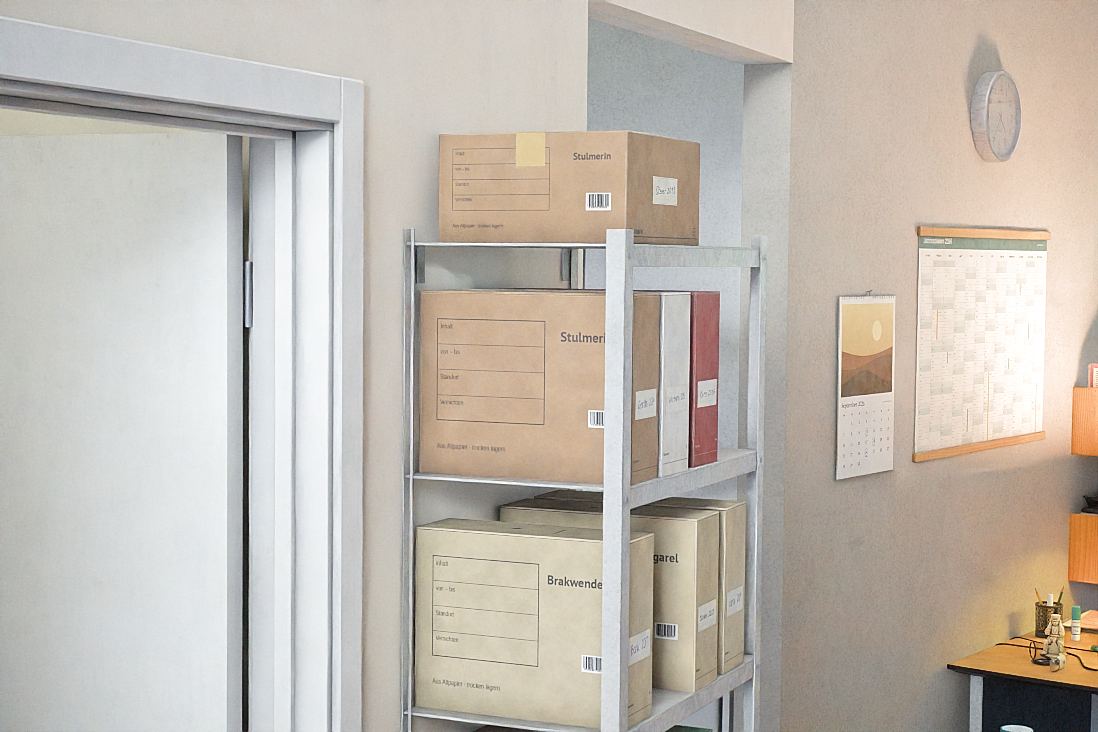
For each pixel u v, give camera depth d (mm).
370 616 2696
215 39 2303
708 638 2976
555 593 2711
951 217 5140
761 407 3167
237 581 2619
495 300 2733
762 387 3168
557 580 2708
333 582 2590
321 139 2551
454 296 2759
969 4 5169
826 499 4641
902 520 4982
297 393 2587
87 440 2671
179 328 2603
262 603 2628
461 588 2774
